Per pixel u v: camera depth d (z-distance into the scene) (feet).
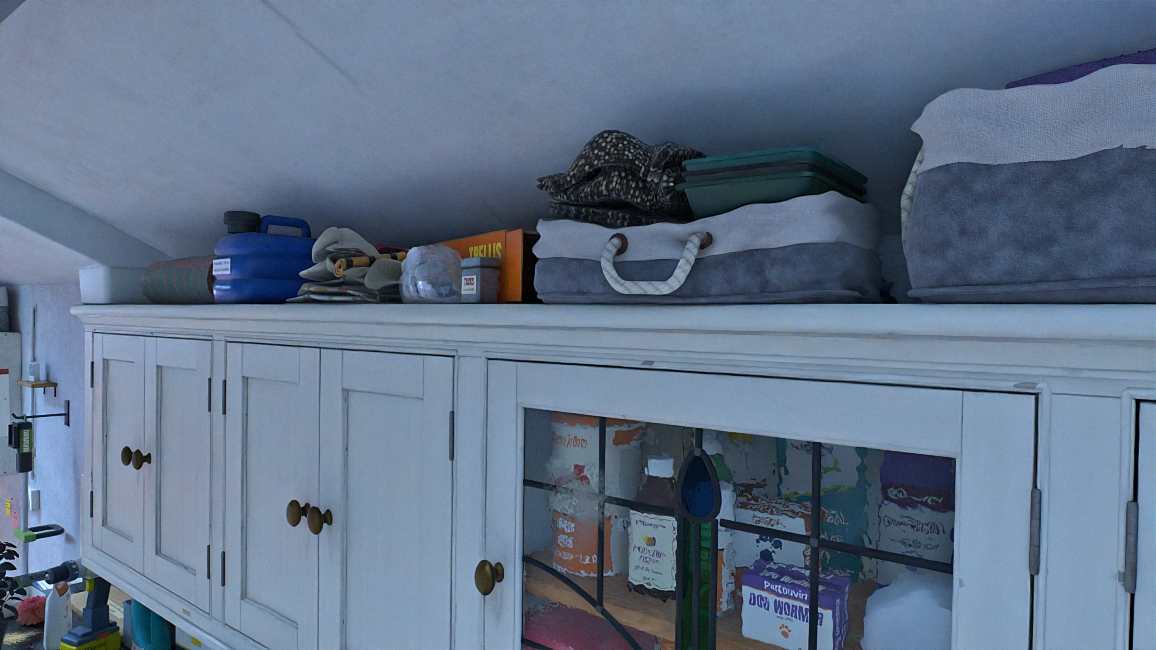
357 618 3.552
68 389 9.292
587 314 2.494
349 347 3.540
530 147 3.171
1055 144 1.662
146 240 6.354
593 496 2.642
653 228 2.325
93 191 5.478
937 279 1.811
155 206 5.395
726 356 2.263
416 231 4.430
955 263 1.777
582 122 2.890
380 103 3.184
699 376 2.342
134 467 4.941
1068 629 1.716
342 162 3.835
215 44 3.112
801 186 2.098
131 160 4.654
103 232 6.193
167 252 6.528
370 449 3.487
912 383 1.939
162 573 4.899
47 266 8.710
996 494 1.813
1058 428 1.732
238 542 4.232
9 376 10.445
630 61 2.478
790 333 2.093
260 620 4.076
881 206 2.846
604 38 2.410
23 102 4.267
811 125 2.522
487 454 2.943
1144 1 1.754
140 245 6.423
